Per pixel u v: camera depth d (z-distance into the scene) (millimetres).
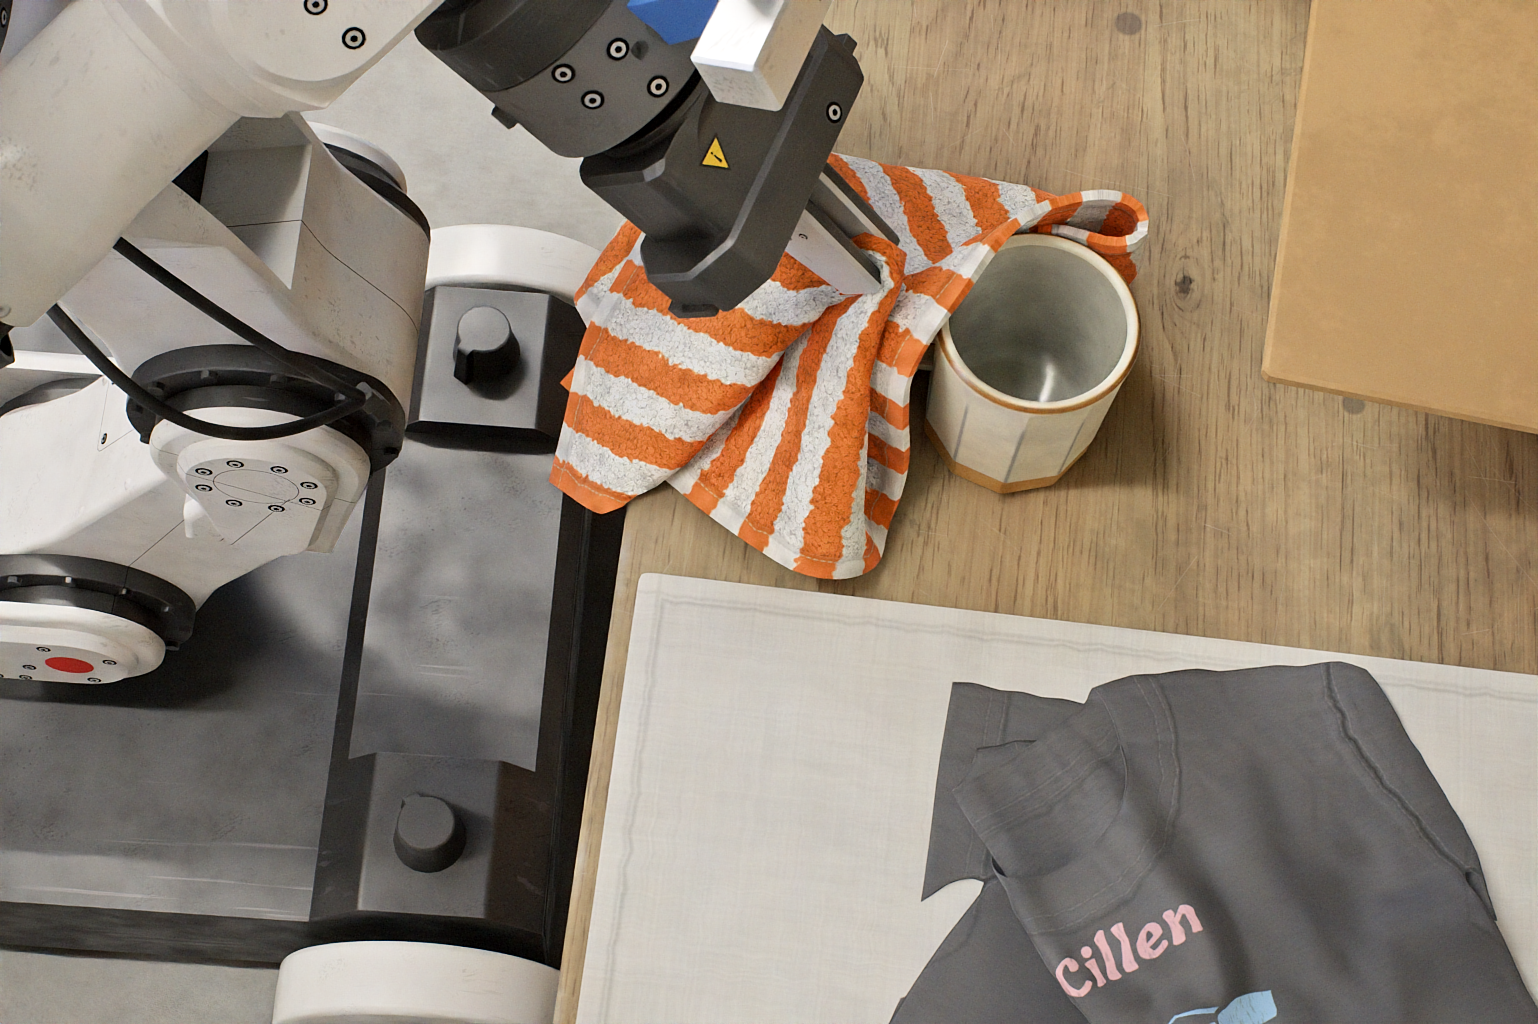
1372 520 1095
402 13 826
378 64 2110
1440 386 967
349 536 1761
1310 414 1113
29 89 842
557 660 1719
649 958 1001
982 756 1035
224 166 1272
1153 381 1115
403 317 1329
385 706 1691
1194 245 1143
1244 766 1035
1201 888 1009
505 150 2084
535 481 1762
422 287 1361
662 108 890
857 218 984
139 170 855
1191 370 1118
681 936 1005
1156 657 1063
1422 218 995
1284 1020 995
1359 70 1021
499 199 2066
